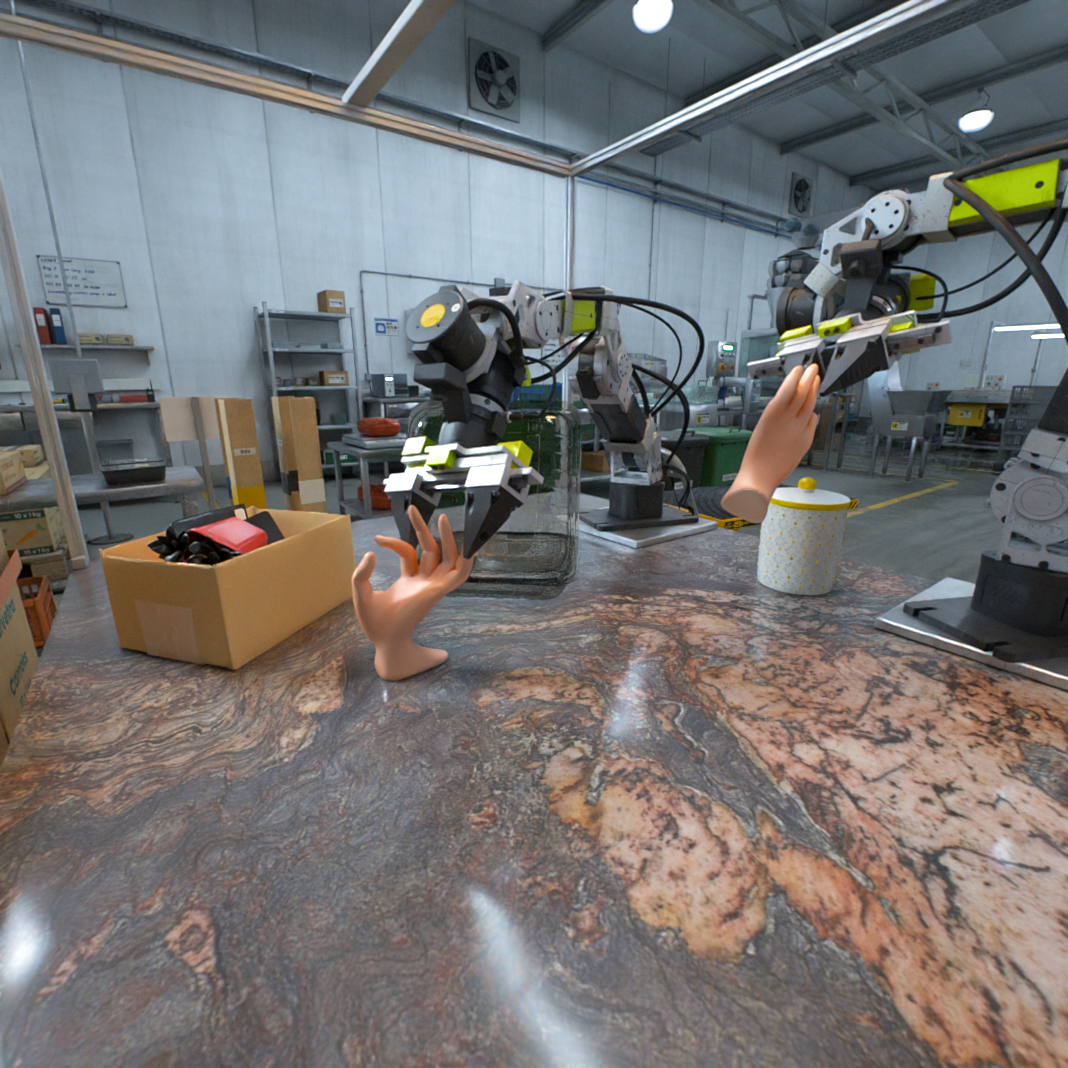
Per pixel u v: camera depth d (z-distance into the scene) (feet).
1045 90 25.685
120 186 15.540
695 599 2.264
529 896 0.953
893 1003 0.775
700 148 28.586
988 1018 0.751
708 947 0.862
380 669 1.659
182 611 1.700
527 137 22.167
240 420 3.375
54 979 0.807
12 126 13.967
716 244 30.945
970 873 0.983
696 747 1.345
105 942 0.865
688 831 1.091
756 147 31.141
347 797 1.185
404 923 0.904
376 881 0.982
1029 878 0.969
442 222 21.389
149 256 16.306
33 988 0.794
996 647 1.675
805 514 2.202
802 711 1.487
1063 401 1.635
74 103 14.563
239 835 1.082
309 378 19.084
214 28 15.943
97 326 15.958
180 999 0.785
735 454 11.274
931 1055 0.710
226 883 0.975
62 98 14.400
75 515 2.653
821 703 1.523
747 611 2.142
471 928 0.896
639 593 2.332
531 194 23.392
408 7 2.238
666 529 3.178
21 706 2.718
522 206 23.270
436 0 2.142
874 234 1.890
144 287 16.406
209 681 1.650
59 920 0.900
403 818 1.127
